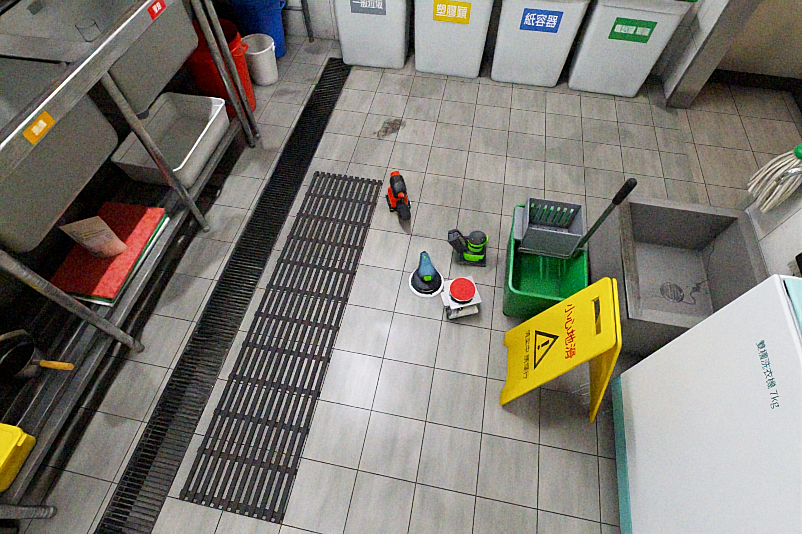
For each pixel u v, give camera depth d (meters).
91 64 1.131
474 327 1.630
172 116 2.002
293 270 1.772
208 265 1.787
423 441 1.409
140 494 1.409
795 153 1.245
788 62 2.285
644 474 1.170
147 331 1.625
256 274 1.763
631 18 2.023
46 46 1.181
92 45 1.181
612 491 1.327
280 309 1.664
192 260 1.801
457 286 1.582
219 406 1.464
